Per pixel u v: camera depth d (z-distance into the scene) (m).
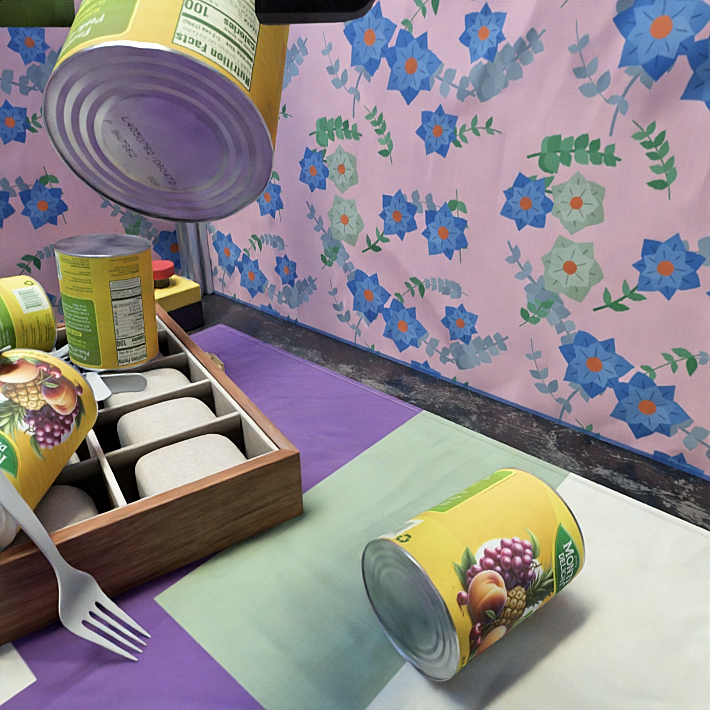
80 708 0.299
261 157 0.205
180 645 0.331
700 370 0.433
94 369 0.501
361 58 0.536
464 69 0.475
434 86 0.497
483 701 0.301
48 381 0.357
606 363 0.480
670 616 0.346
